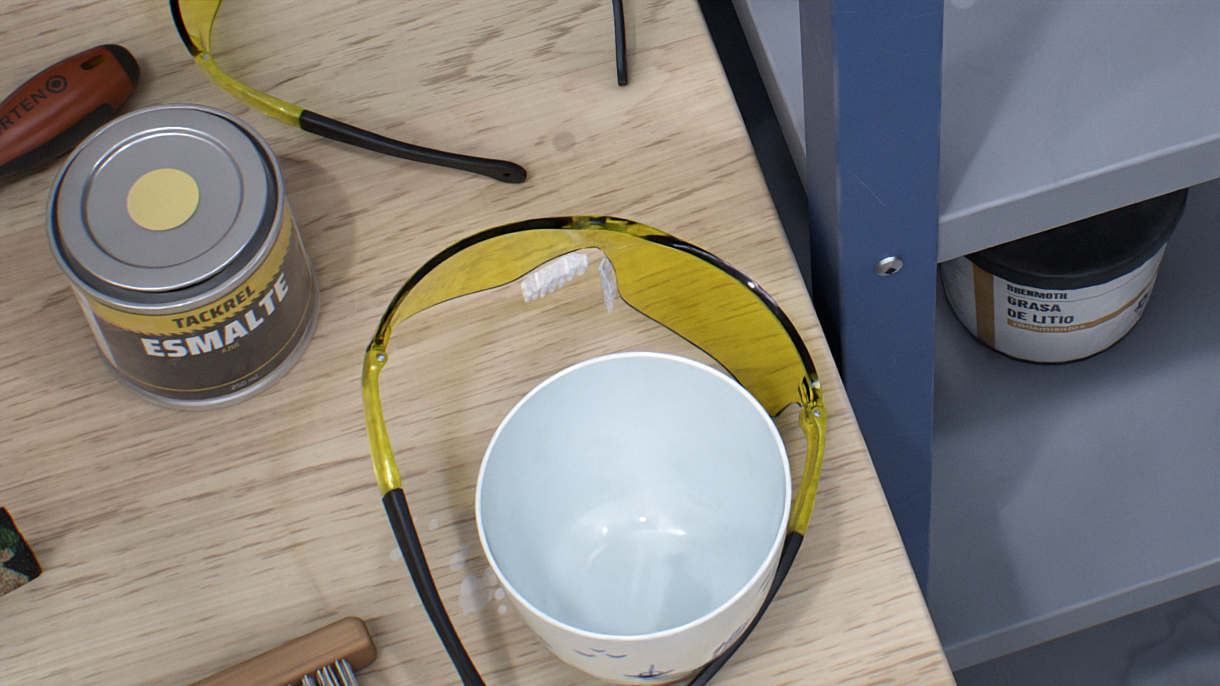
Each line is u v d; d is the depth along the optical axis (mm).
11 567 957
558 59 1071
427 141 1054
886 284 1032
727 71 1494
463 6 1084
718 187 1043
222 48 1076
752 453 929
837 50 901
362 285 1025
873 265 1018
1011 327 1374
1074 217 1042
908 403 1114
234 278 946
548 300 1021
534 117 1059
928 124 954
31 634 961
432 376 1007
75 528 980
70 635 961
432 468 989
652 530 967
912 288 1041
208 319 955
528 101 1063
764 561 882
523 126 1057
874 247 1008
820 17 904
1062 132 1030
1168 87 1039
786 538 959
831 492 983
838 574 968
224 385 991
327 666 939
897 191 982
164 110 974
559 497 953
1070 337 1377
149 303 942
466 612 963
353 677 940
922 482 1176
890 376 1091
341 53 1074
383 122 1059
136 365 981
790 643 956
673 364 920
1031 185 1019
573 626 946
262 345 985
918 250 1020
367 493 985
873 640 957
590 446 949
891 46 909
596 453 952
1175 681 1748
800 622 960
